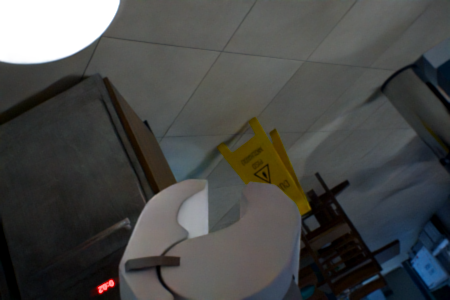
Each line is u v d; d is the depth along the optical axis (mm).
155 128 2433
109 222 1576
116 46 1849
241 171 2834
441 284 11747
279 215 217
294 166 3771
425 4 2650
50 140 1752
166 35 1922
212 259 185
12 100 1842
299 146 3484
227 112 2627
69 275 1539
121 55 1900
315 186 4433
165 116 2385
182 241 199
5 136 1854
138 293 167
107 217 1585
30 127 1844
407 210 7388
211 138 2787
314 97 2954
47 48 369
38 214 1648
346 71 2865
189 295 165
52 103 1864
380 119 3764
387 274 14153
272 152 2760
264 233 202
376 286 5065
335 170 4310
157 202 230
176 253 188
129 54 1916
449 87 3136
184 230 204
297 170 3875
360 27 2538
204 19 1947
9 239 1637
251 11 2039
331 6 2272
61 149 1727
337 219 4037
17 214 1666
